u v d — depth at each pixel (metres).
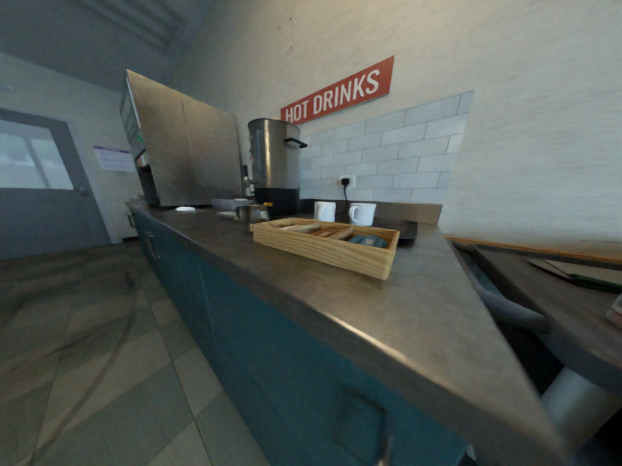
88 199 1.961
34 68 1.560
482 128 0.455
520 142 0.420
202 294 0.424
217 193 1.078
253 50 0.918
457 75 0.462
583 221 0.389
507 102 0.419
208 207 1.007
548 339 0.176
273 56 0.842
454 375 0.080
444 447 0.103
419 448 0.115
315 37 0.687
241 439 0.474
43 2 1.041
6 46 1.371
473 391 0.074
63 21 1.156
